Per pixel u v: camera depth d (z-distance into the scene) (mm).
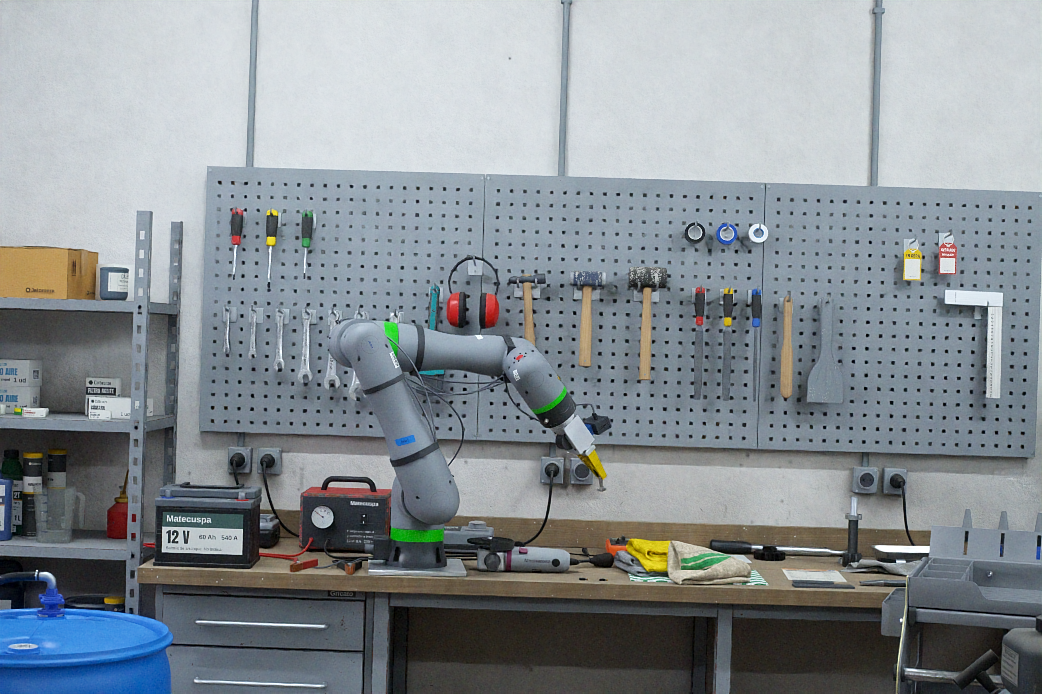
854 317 4642
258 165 4709
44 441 4721
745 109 4690
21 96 4717
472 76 4699
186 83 4710
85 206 4716
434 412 4658
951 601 3295
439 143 4702
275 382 4664
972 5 4679
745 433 4647
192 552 4028
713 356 4647
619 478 4700
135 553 4302
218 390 4666
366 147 4704
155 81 4711
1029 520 4685
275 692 4053
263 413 4665
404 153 4703
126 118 4713
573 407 4093
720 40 4689
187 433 4715
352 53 4704
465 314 4603
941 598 3301
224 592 4056
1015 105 4679
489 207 4654
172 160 4712
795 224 4642
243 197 4663
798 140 4688
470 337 4136
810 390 4587
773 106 4688
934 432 4640
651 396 4697
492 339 4141
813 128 4687
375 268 4706
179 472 4716
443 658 4709
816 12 4685
